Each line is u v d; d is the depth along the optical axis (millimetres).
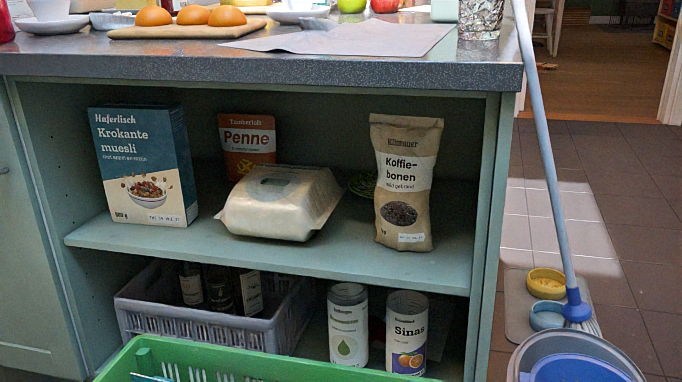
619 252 1984
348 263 989
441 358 1254
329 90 819
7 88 981
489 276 850
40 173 1045
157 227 1145
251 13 1368
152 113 1044
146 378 752
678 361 1457
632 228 2150
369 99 1318
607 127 3360
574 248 2020
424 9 1369
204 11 1056
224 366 790
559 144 3095
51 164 1070
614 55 5573
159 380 745
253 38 971
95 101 1176
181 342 798
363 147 1373
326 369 743
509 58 722
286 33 1022
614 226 2169
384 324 1362
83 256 1178
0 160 1030
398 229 994
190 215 1145
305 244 1059
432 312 1414
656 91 4152
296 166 1152
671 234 2096
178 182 1095
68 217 1126
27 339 1242
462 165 1323
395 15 1262
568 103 3905
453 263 979
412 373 1140
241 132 1302
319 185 1084
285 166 1150
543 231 2148
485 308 876
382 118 964
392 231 1003
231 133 1308
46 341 1227
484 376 930
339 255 1017
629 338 1548
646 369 1433
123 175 1117
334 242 1063
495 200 797
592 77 4661
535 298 1733
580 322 1300
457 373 1208
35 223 1073
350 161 1399
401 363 1131
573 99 4004
